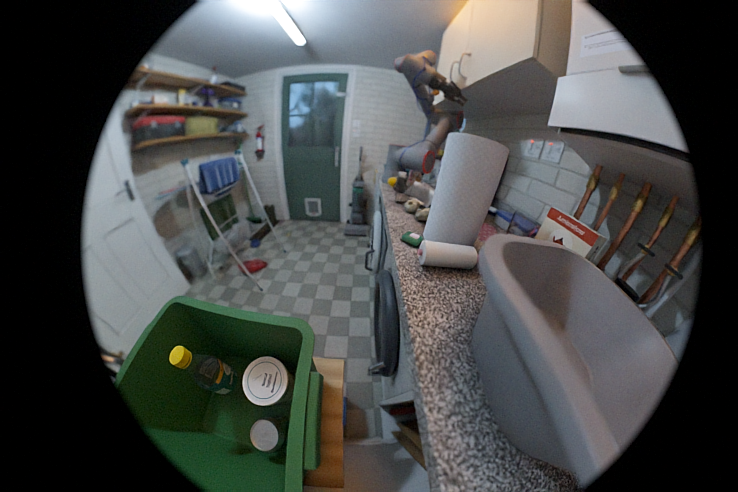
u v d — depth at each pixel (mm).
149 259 421
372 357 844
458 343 158
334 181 1914
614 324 88
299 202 2009
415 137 1695
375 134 1632
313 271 1374
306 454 72
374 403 615
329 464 132
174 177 636
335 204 2099
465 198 253
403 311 201
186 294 743
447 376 125
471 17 264
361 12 404
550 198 419
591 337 115
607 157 142
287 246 1605
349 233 1959
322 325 964
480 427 80
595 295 129
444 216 290
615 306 94
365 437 457
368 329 1007
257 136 1303
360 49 829
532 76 224
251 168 1572
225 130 960
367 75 1207
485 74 329
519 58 191
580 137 160
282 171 1711
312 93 1246
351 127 1548
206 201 1090
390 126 1593
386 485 111
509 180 620
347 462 209
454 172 246
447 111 714
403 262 275
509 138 578
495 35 218
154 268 461
